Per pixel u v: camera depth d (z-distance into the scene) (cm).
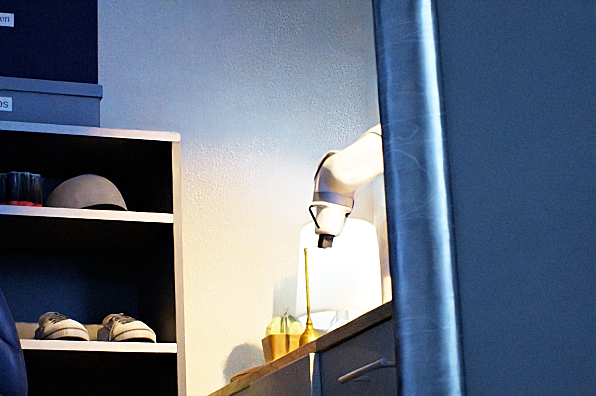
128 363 289.2
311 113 338.2
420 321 63.8
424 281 64.1
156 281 296.4
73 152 294.7
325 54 343.5
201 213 322.6
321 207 273.2
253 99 334.1
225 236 323.1
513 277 63.1
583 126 63.3
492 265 63.7
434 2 67.3
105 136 285.9
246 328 319.2
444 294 63.7
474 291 63.7
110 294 308.6
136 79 325.7
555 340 61.8
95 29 293.8
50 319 287.9
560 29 64.7
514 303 62.9
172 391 281.4
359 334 233.2
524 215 63.5
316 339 247.7
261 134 332.5
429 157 65.4
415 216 65.0
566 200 62.9
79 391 301.0
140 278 309.0
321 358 247.1
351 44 346.6
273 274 324.7
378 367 214.0
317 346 246.8
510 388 62.1
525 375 62.0
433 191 64.9
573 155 63.2
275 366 266.2
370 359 227.2
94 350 274.2
